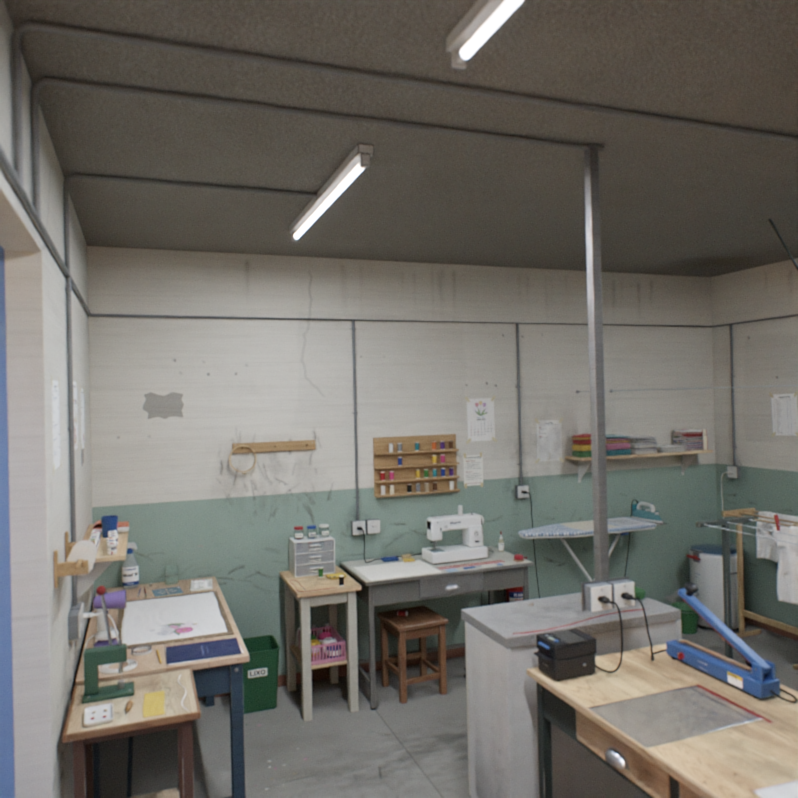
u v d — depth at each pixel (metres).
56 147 2.453
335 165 2.709
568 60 1.903
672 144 2.567
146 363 4.071
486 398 4.851
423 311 4.694
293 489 4.365
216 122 2.267
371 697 3.955
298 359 4.389
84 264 3.753
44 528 2.083
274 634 4.309
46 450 2.101
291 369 4.372
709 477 5.540
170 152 2.528
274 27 1.700
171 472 4.111
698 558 5.142
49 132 2.317
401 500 4.618
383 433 4.581
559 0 1.612
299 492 4.378
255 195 3.078
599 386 2.532
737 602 5.091
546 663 2.402
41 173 2.119
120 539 3.243
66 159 2.574
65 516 2.579
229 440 4.231
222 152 2.540
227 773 3.318
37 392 2.082
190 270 4.166
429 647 4.672
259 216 3.428
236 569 4.235
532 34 1.761
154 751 3.545
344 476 4.483
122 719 2.287
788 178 3.013
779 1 1.638
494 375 4.876
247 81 1.983
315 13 1.643
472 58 1.879
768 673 2.213
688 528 5.459
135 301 4.055
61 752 2.313
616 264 4.924
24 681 2.058
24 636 2.060
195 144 2.455
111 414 4.001
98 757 2.659
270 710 3.984
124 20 1.653
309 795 3.117
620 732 1.997
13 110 1.624
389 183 2.952
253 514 4.275
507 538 4.893
